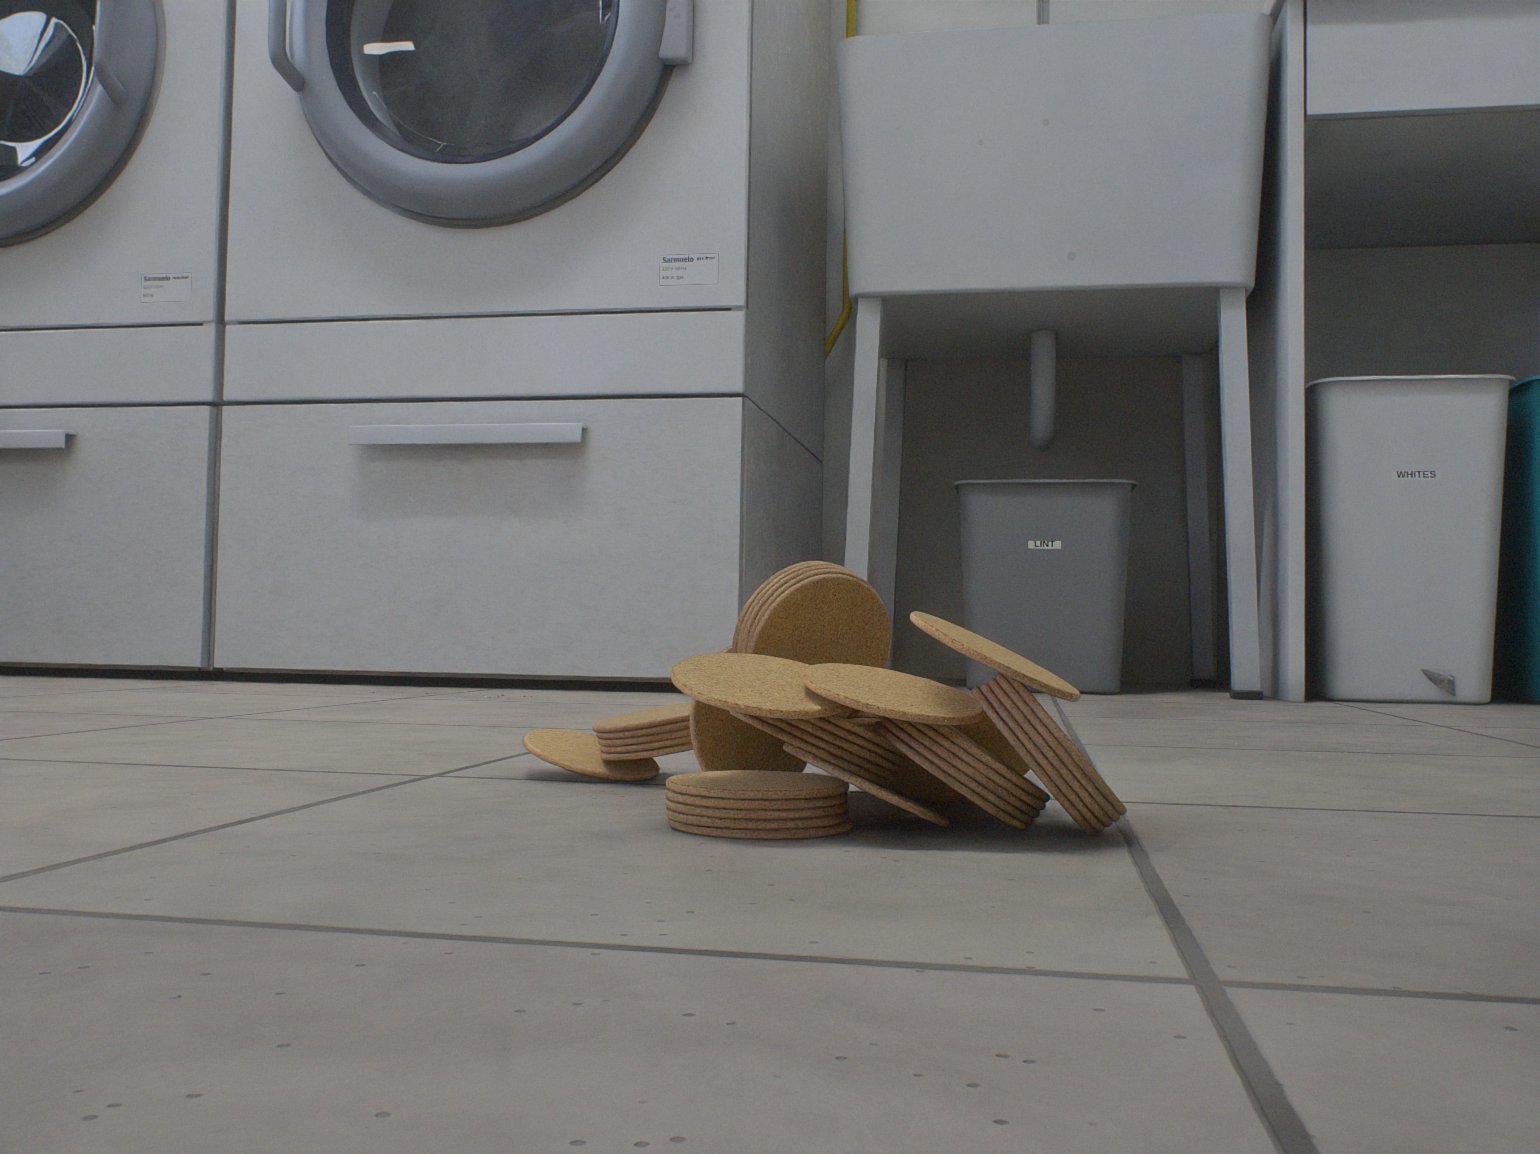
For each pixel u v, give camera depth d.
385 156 1.670
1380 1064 0.246
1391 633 1.668
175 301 1.765
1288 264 1.670
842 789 0.522
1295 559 1.653
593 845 0.481
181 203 1.771
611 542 1.644
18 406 1.819
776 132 1.824
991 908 0.382
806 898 0.392
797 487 2.021
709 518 1.624
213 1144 0.200
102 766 0.711
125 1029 0.255
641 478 1.641
